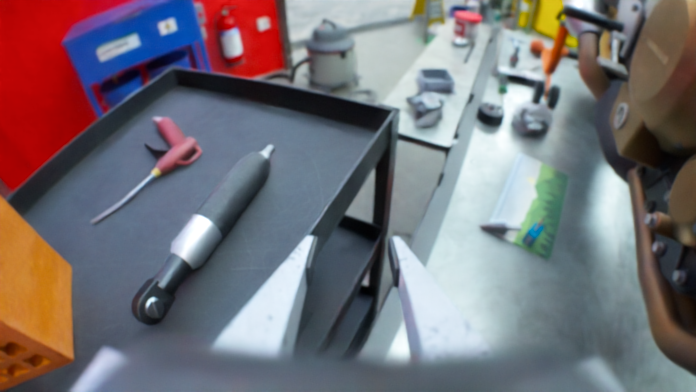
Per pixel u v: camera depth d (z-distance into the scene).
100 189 0.390
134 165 0.420
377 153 0.393
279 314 0.101
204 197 0.372
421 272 0.129
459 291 0.472
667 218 0.214
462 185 0.621
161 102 0.540
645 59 0.273
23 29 1.311
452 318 0.098
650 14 0.266
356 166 0.341
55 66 1.575
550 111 0.720
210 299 0.284
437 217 0.573
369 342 0.428
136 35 1.437
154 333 0.257
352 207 1.604
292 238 0.330
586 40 0.500
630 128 0.304
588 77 0.510
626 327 0.394
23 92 1.517
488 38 1.182
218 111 0.500
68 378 0.217
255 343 0.086
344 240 0.629
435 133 0.735
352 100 0.430
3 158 1.471
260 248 0.322
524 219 0.555
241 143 0.439
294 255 0.145
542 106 0.714
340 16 3.669
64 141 1.902
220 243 0.327
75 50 1.274
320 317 0.524
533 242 0.512
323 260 0.600
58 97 1.703
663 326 0.225
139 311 0.234
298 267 0.134
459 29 1.156
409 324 0.109
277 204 0.361
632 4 0.370
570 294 0.449
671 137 0.247
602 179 0.623
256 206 0.360
